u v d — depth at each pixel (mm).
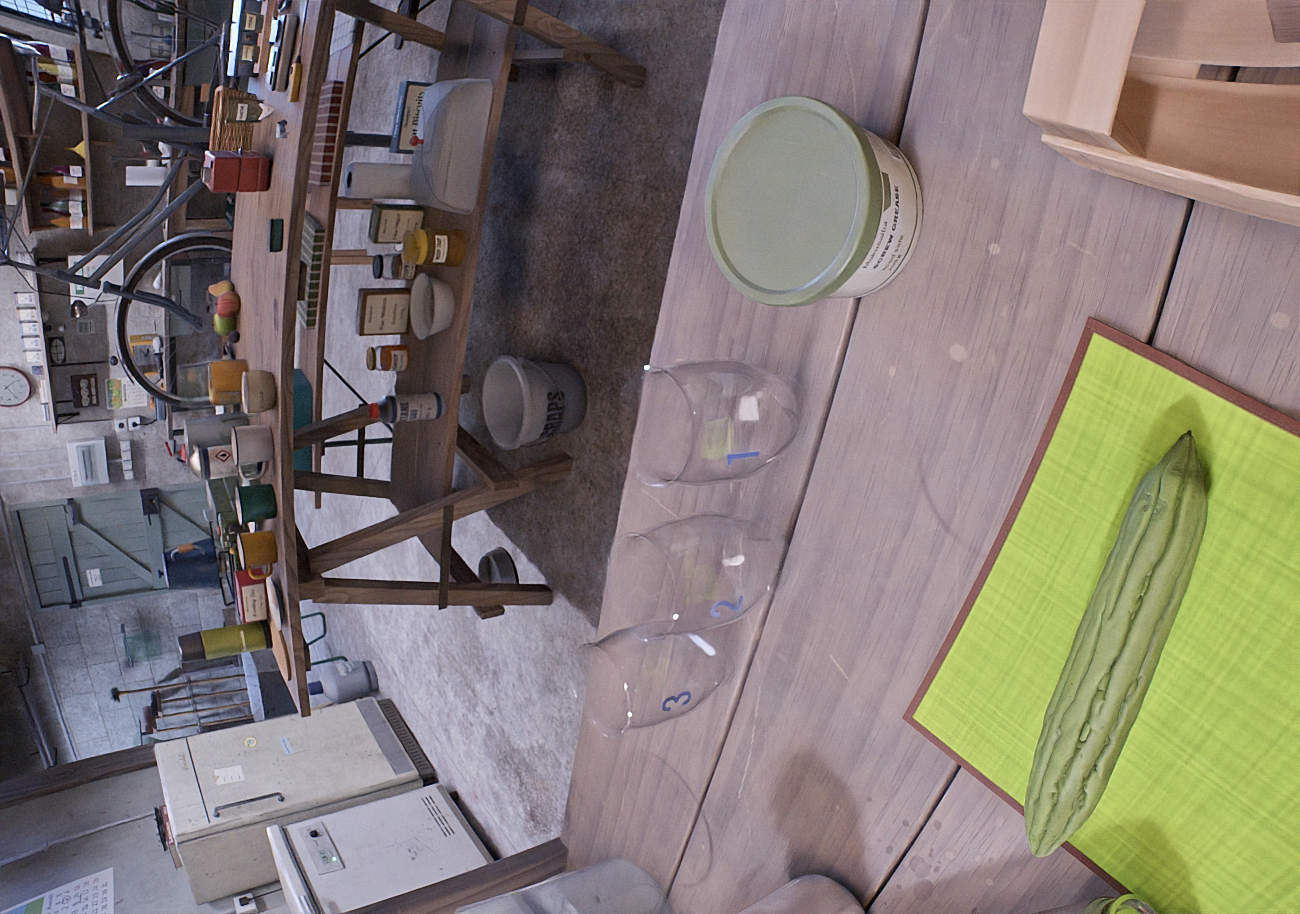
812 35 344
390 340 2881
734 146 330
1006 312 293
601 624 550
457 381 1844
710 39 1394
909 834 355
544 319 1969
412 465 2113
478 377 2298
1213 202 206
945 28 288
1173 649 245
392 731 3246
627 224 1664
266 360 1399
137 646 4637
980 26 275
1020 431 295
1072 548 278
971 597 317
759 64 374
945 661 330
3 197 2035
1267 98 194
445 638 2775
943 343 319
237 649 1713
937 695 334
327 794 2789
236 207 1703
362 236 3086
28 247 3327
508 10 1294
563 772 2197
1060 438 278
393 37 2731
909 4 299
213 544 1813
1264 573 216
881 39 314
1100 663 236
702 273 429
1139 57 224
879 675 364
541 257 1952
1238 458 221
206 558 1780
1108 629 234
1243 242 212
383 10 1634
